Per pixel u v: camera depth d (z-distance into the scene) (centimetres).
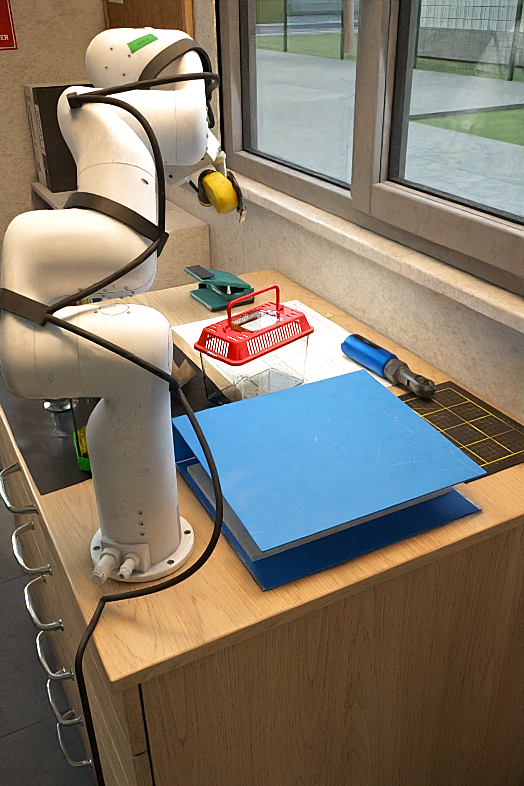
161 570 84.4
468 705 112.7
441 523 92.3
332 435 97.9
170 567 84.9
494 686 114.0
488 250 111.7
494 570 99.3
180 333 144.5
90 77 91.5
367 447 95.8
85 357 71.6
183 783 87.1
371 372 128.9
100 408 78.3
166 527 84.2
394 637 94.8
